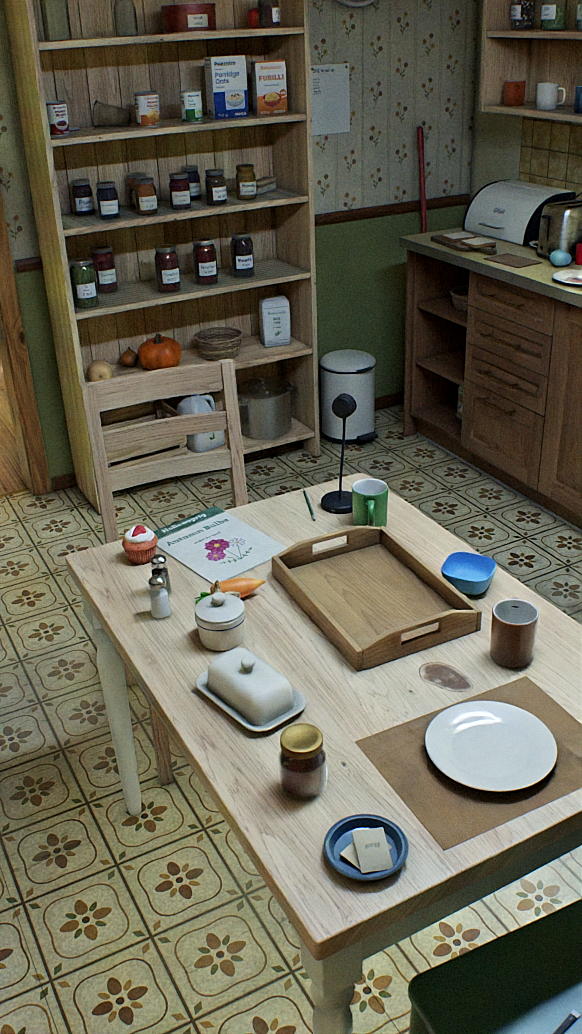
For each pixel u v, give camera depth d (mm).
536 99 3529
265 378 4006
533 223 3611
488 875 1361
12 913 2093
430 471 3978
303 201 3606
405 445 4215
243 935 2026
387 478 3935
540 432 3447
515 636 1584
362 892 1224
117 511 3769
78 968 1965
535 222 3614
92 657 2928
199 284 3650
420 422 4267
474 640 1696
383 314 4379
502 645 1604
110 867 2203
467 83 4076
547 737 1437
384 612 1769
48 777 2472
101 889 2147
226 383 2481
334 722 1519
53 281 3437
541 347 3333
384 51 3829
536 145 3866
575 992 1392
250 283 3646
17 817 2350
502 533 3502
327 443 4265
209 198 3488
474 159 4233
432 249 3672
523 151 3944
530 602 1794
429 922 1339
